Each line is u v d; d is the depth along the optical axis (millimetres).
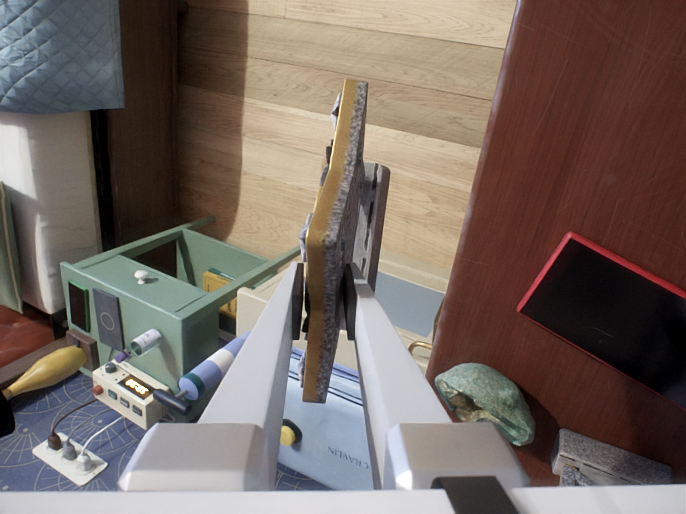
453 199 1371
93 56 1223
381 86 1358
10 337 1472
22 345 1457
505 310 364
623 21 273
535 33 295
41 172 1320
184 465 53
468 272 368
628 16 271
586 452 353
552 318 339
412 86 1319
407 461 55
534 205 329
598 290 319
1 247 1336
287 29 1429
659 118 280
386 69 1335
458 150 1320
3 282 1379
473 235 356
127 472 52
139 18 1396
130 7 1359
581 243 315
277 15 1429
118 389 1226
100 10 1208
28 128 1257
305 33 1408
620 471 339
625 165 296
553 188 320
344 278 156
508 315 364
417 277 1396
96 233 1550
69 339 1379
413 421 68
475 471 54
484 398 348
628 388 341
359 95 144
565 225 324
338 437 1046
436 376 412
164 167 1660
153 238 1563
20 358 1403
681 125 277
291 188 1611
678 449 338
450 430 61
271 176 1634
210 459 54
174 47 1534
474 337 383
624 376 339
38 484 1162
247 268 1581
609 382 345
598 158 302
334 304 134
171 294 1276
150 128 1555
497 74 1211
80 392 1451
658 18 265
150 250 1719
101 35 1228
